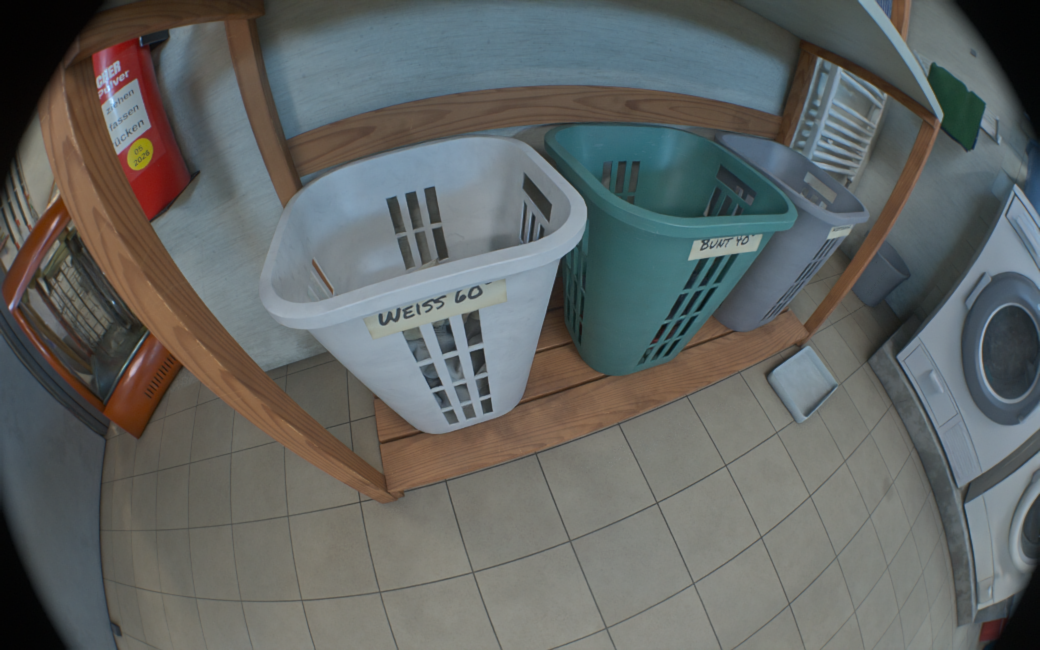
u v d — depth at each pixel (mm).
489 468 694
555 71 495
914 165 329
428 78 442
